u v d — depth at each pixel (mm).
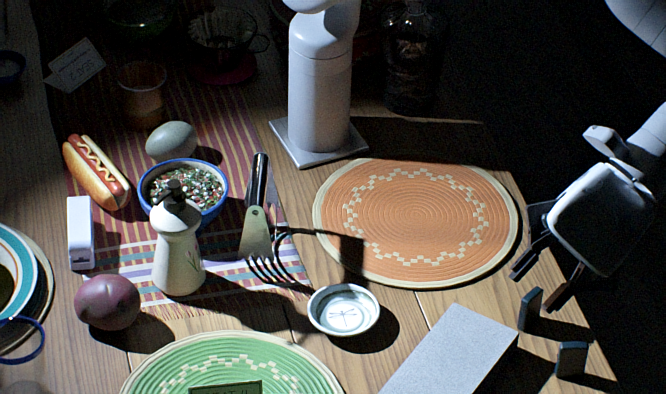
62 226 2229
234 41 2498
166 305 2117
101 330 2079
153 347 2058
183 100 2448
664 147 1786
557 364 2020
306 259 2190
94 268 2163
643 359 3086
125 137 2377
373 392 2009
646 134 1799
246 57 2511
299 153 2348
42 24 2592
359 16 2230
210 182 2216
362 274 2162
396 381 1971
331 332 2054
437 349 2014
